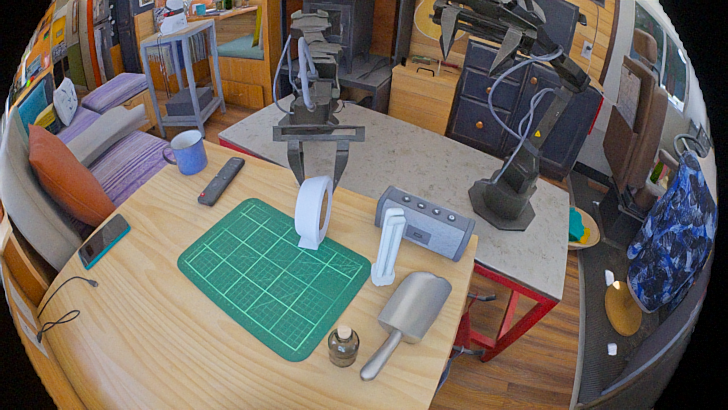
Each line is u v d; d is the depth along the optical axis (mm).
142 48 1359
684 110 956
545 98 1436
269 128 1032
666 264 680
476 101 1658
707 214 400
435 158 951
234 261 491
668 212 692
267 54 1772
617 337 905
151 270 458
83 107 1472
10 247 239
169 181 634
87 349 310
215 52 1744
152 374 323
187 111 1760
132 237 505
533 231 740
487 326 1027
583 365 846
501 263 660
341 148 483
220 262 486
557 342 947
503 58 305
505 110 1612
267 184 644
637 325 899
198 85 2552
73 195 484
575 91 553
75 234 525
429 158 949
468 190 839
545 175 1772
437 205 521
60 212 513
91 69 2492
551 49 460
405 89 1732
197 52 2443
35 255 397
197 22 1542
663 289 690
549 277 628
